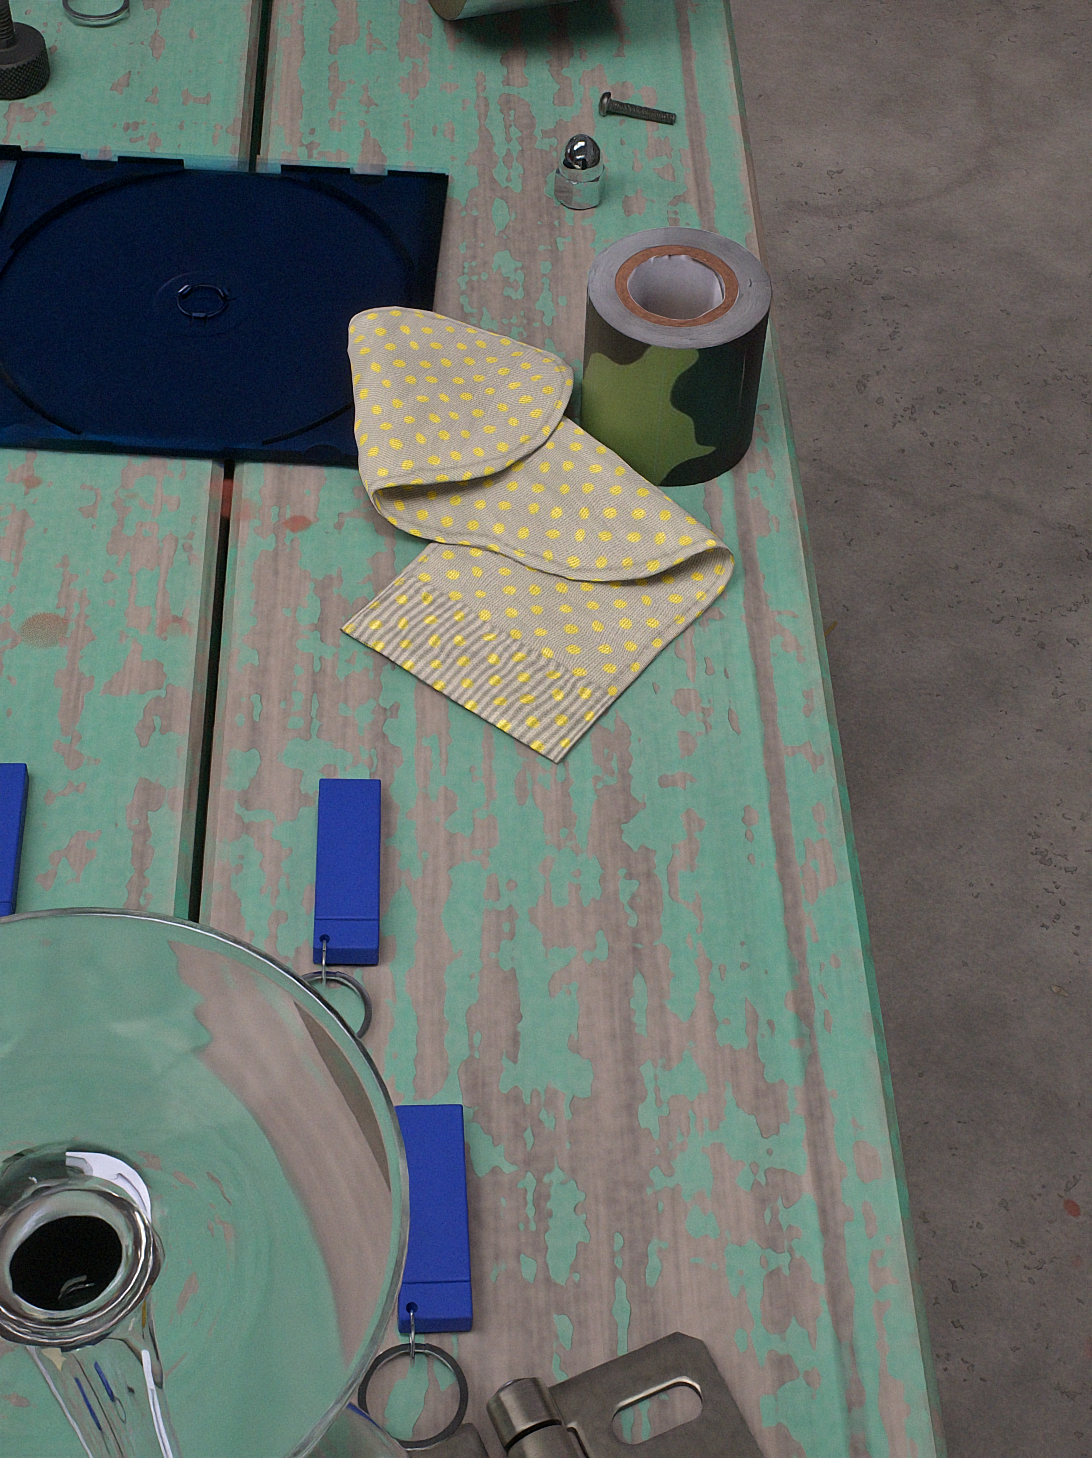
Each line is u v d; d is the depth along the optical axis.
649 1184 0.459
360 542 0.571
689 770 0.527
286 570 0.565
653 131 0.683
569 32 0.714
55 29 0.709
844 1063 0.478
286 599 0.558
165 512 0.576
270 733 0.531
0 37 0.676
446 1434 0.421
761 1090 0.474
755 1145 0.465
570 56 0.706
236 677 0.542
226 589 0.563
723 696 0.542
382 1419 0.427
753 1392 0.432
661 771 0.527
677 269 0.574
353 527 0.575
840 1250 0.451
